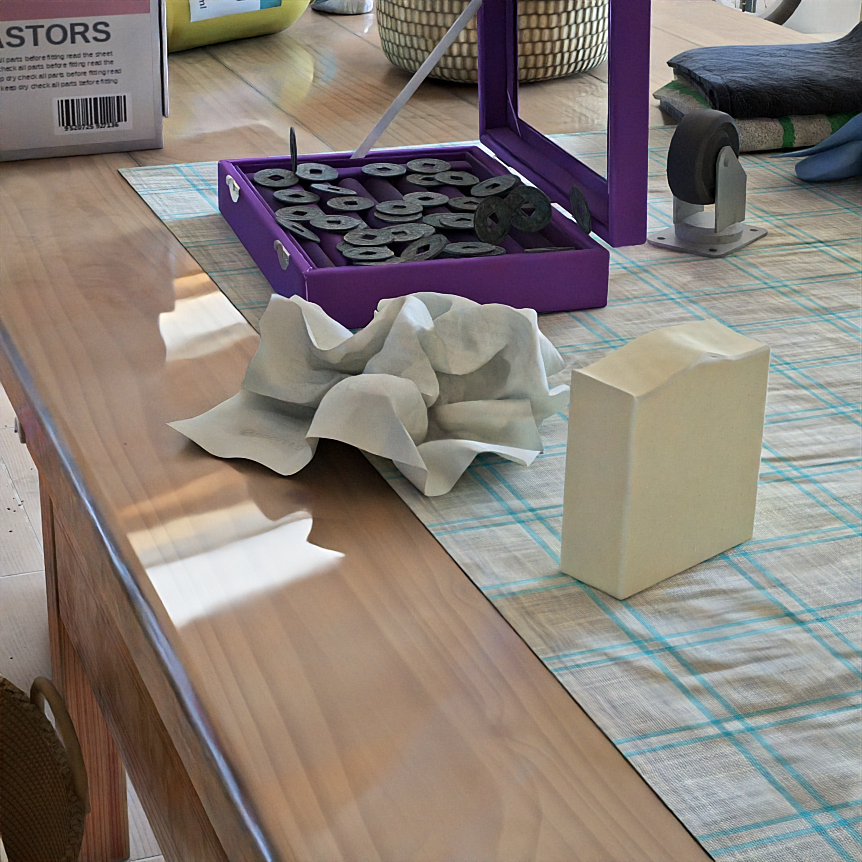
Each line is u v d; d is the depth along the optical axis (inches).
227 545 25.77
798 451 29.09
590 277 34.57
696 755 21.17
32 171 42.81
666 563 24.91
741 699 22.30
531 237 36.16
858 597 24.73
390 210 37.19
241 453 28.25
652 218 40.40
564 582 24.93
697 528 25.17
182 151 44.71
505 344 29.09
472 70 51.08
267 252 35.56
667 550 24.83
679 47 57.17
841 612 24.34
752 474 25.71
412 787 20.52
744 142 45.04
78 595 58.82
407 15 51.18
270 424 29.46
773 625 23.98
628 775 20.83
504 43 40.19
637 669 22.89
